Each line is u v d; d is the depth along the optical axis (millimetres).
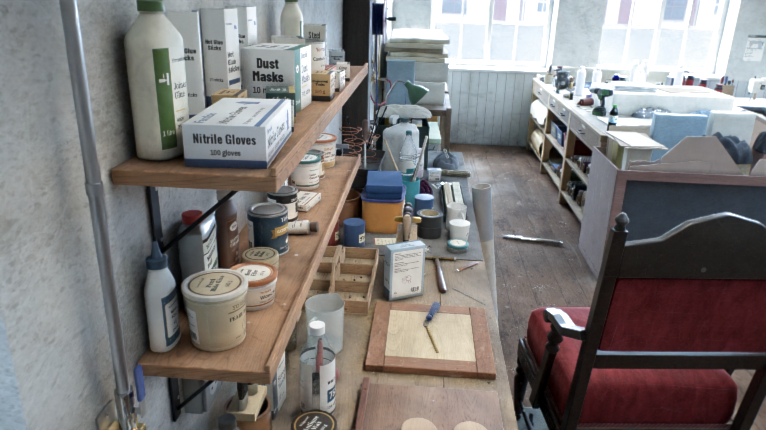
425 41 5383
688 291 1564
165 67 858
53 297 737
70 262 770
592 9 7120
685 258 1506
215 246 1137
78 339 798
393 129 3168
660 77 6982
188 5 1105
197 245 1055
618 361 1676
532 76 7436
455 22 7568
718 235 1487
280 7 1789
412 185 2764
